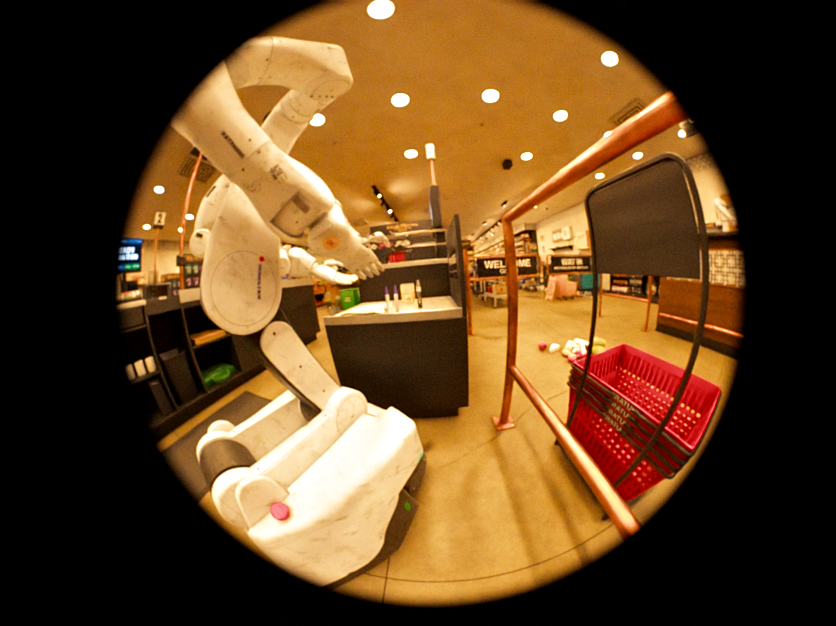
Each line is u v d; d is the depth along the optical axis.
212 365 0.826
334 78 0.127
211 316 0.131
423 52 0.568
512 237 0.583
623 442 0.176
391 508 0.216
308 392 0.314
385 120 1.452
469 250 7.533
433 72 0.812
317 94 0.151
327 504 0.135
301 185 0.166
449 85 0.984
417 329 0.718
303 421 0.372
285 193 0.159
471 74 0.818
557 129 1.382
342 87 0.164
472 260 7.174
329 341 0.733
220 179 0.212
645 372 0.310
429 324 0.715
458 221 0.665
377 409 0.510
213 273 0.134
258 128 0.089
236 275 0.173
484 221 6.608
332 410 0.341
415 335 0.722
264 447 0.221
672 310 0.736
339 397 0.376
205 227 0.233
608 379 0.449
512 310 0.615
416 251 1.230
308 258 0.561
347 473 0.219
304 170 0.173
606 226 0.260
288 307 1.639
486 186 3.529
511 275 0.600
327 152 1.786
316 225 0.232
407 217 5.530
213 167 0.830
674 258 0.107
